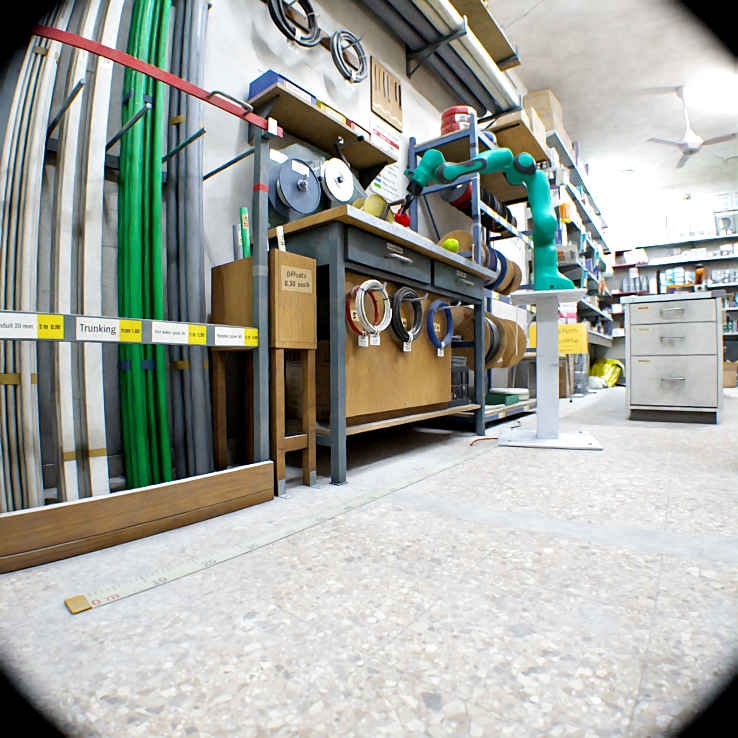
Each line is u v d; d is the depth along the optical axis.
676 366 2.438
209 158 1.489
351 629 0.563
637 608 0.574
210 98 0.979
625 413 3.016
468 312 2.491
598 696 0.408
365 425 1.425
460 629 0.558
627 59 3.838
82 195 0.995
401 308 1.616
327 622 0.580
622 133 5.310
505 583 0.681
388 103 2.379
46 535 0.708
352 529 0.933
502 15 3.426
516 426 2.453
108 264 1.220
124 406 1.070
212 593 0.651
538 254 1.988
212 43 1.472
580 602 0.607
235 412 1.586
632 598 0.603
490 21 2.750
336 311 1.284
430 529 0.929
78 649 0.478
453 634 0.547
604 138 5.483
